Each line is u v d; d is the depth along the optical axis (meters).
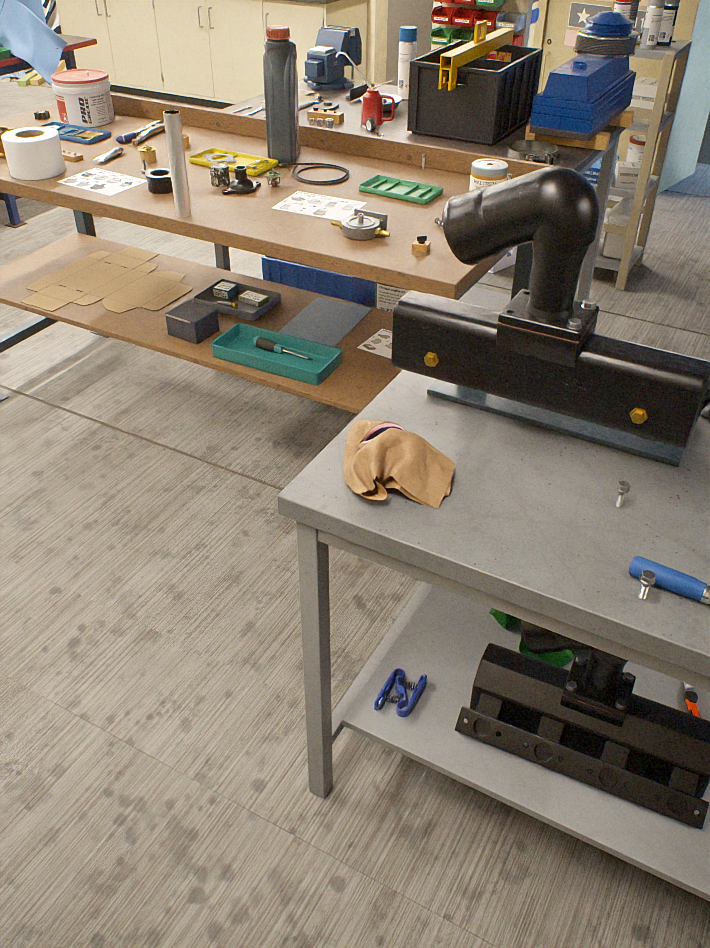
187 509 2.601
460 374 1.321
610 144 2.877
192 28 6.094
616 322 3.622
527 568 1.186
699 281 3.962
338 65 3.216
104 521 2.554
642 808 1.604
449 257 1.937
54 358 3.345
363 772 1.874
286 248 1.993
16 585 2.334
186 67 6.296
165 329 2.618
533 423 1.472
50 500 2.633
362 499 1.307
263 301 2.744
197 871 1.693
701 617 1.113
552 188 1.099
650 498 1.313
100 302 2.766
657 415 1.192
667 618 1.111
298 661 2.125
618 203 3.901
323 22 5.587
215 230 2.071
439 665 1.878
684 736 1.596
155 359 3.343
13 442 2.882
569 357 1.204
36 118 2.851
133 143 2.607
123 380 3.213
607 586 1.158
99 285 2.863
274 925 1.610
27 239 4.324
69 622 2.226
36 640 2.175
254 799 1.820
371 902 1.646
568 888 1.670
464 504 1.299
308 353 2.492
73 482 2.706
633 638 1.109
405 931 1.603
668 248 4.279
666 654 1.095
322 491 1.322
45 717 1.986
